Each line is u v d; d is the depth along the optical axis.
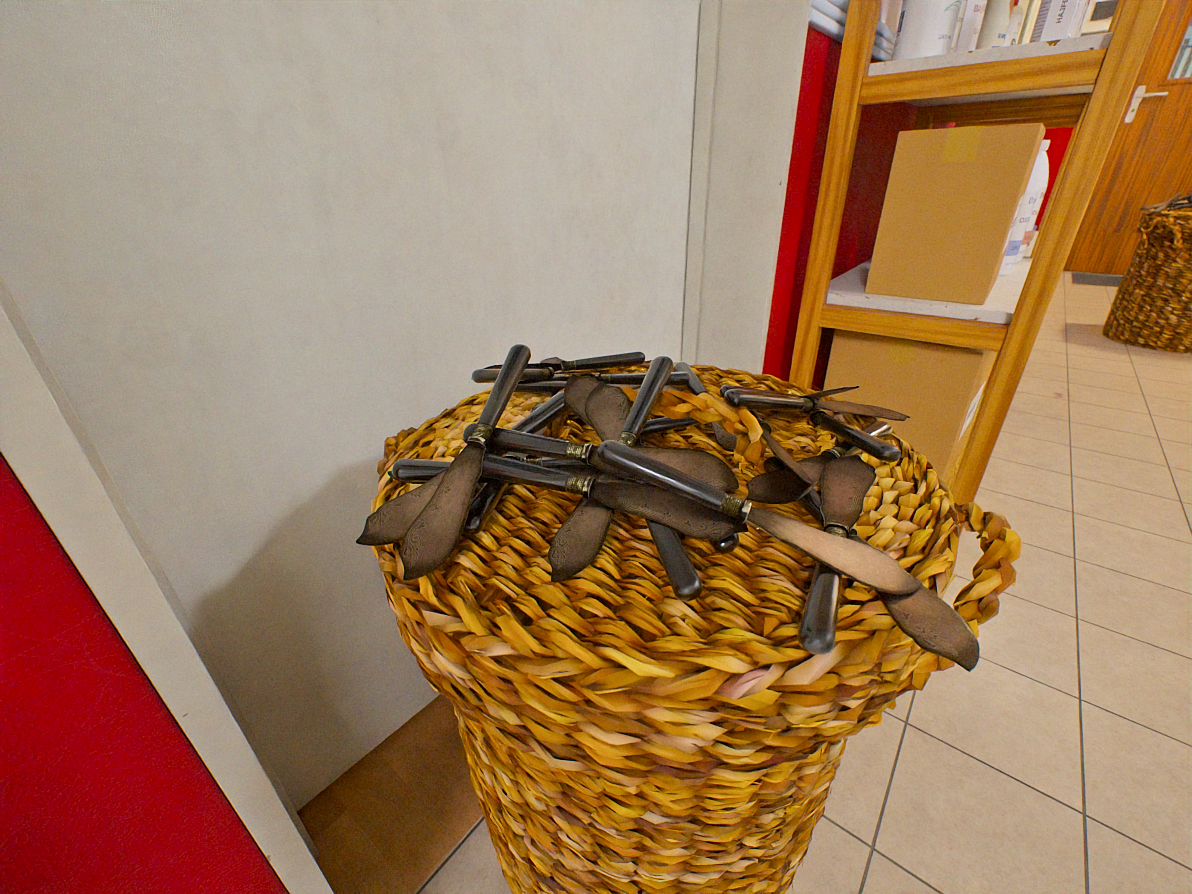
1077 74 0.705
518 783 0.379
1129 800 0.657
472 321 0.652
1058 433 1.535
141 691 0.315
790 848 0.417
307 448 0.540
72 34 0.343
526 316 0.719
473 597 0.286
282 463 0.525
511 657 0.257
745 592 0.279
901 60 0.837
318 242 0.492
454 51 0.538
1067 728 0.742
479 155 0.593
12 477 0.247
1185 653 0.848
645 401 0.356
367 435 0.587
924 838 0.626
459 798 0.681
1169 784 0.673
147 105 0.379
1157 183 3.246
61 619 0.276
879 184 1.355
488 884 0.597
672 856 0.362
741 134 0.850
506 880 0.551
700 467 0.314
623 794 0.327
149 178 0.391
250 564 0.530
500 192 0.629
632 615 0.269
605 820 0.346
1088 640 0.876
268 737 0.602
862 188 1.241
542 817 0.377
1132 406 1.687
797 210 0.949
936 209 0.908
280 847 0.419
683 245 0.965
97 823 0.316
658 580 0.296
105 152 0.369
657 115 0.806
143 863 0.344
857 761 0.709
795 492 0.339
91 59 0.352
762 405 0.378
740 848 0.377
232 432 0.482
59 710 0.286
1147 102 3.153
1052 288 0.798
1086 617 0.920
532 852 0.412
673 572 0.276
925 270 0.952
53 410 0.246
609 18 0.679
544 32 0.612
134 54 0.366
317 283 0.501
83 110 0.356
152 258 0.405
